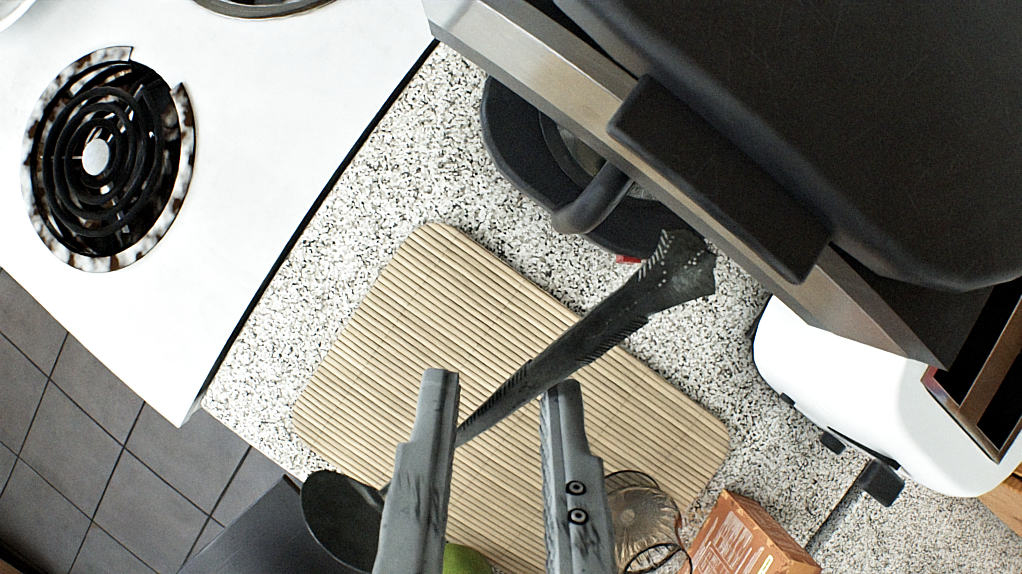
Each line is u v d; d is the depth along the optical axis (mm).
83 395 1349
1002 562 529
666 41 115
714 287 153
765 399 483
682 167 127
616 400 470
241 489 1401
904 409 289
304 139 438
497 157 409
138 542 1404
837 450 432
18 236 429
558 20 136
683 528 492
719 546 452
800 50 116
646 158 128
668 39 114
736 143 127
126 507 1391
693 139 127
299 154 440
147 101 415
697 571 463
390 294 451
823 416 385
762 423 485
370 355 456
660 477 480
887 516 508
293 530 606
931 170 121
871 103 118
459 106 443
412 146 444
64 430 1356
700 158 127
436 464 150
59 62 414
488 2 151
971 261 124
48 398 1343
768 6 114
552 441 162
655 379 470
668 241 152
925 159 120
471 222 453
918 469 309
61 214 421
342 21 429
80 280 438
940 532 517
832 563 509
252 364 456
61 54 413
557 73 170
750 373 479
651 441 476
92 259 435
